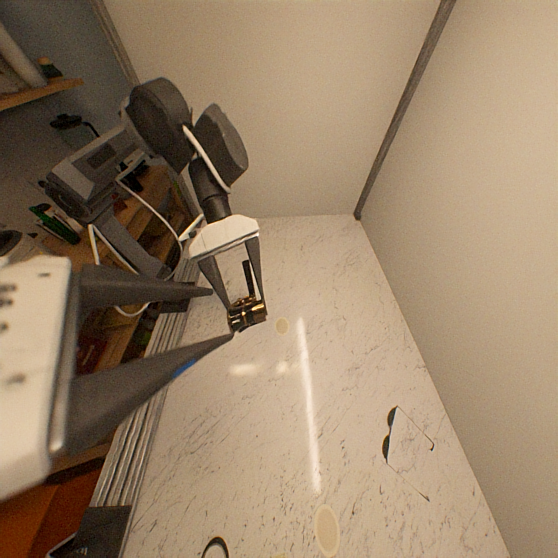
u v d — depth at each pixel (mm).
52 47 912
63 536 724
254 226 258
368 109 573
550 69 264
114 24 416
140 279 158
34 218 842
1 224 732
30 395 69
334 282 685
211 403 475
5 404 64
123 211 988
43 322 88
